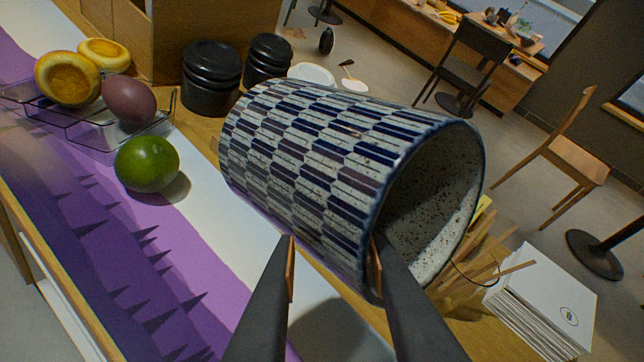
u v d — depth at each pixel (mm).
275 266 129
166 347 337
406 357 92
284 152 148
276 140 154
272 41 664
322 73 643
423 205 185
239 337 100
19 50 550
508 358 463
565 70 3351
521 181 2737
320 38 3111
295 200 141
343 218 121
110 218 408
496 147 3008
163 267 389
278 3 688
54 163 433
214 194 483
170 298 369
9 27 579
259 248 448
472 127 136
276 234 472
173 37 568
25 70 524
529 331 481
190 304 372
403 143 117
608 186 3240
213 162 527
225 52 577
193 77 548
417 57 3799
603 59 3150
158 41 553
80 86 463
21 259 954
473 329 476
